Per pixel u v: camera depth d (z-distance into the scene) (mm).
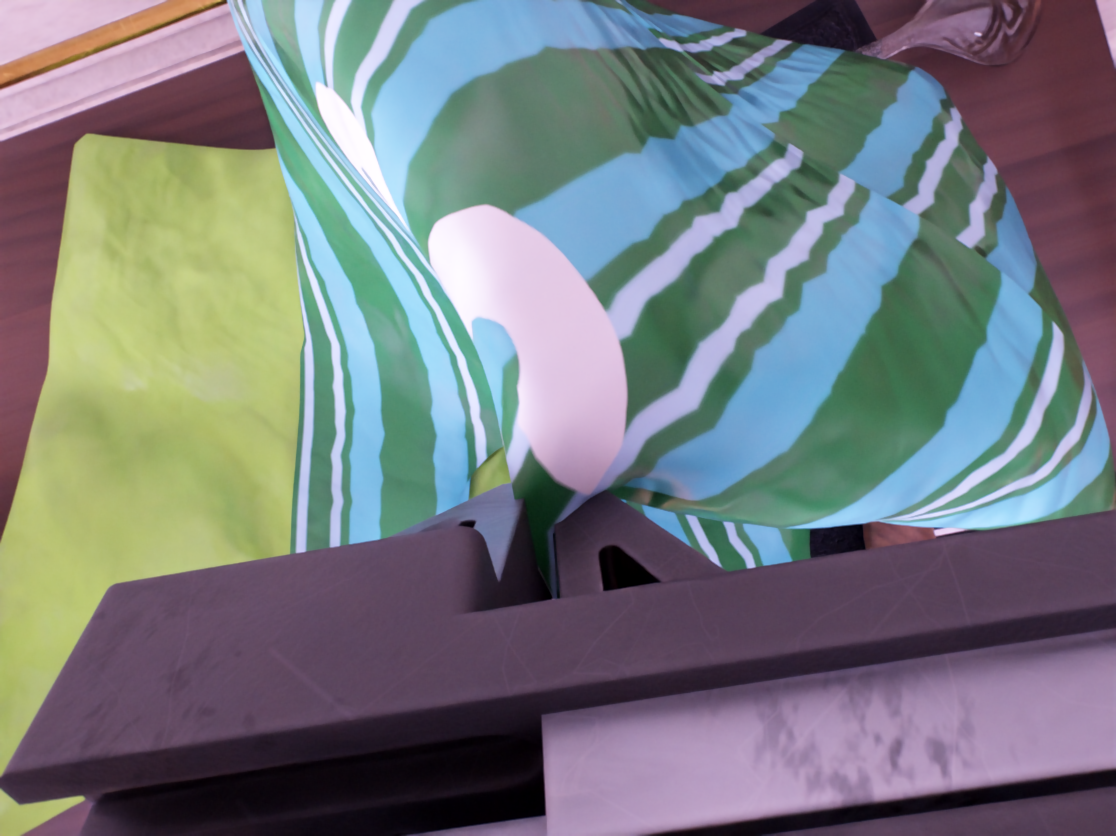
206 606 56
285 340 305
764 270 130
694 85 171
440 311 250
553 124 114
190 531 312
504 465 292
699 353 107
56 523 313
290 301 300
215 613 55
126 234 313
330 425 299
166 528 311
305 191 242
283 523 318
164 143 318
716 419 104
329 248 260
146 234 311
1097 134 278
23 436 337
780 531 286
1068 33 278
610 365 97
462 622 50
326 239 257
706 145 151
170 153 316
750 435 107
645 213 117
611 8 168
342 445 298
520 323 94
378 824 53
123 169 317
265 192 300
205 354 309
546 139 111
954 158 195
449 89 112
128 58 393
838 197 164
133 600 58
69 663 54
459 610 52
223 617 55
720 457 106
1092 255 280
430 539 58
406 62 115
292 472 309
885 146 191
